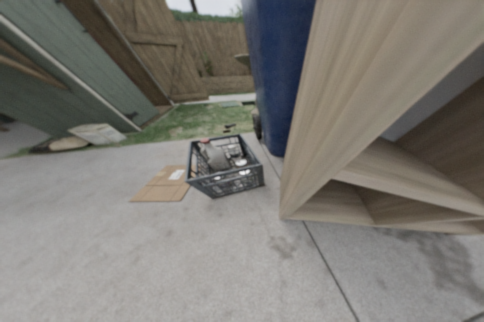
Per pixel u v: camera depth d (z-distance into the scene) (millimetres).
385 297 304
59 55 760
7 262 380
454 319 275
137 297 314
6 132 1310
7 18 605
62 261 379
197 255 383
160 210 513
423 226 358
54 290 328
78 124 1052
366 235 418
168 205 532
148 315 290
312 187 137
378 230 430
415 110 254
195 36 2622
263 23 298
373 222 371
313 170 109
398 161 184
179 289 324
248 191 584
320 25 124
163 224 465
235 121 1468
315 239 412
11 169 771
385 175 122
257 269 353
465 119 209
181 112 1814
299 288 320
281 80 387
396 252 377
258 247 397
